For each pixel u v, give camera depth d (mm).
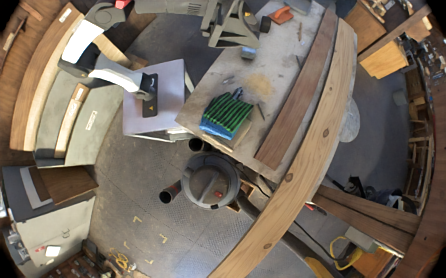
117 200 1378
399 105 1451
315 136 529
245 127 535
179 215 1376
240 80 559
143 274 1306
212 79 559
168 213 1376
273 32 573
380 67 1153
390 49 740
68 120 859
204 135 538
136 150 1407
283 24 577
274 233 511
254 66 562
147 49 1466
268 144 528
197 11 159
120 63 1261
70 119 880
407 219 97
